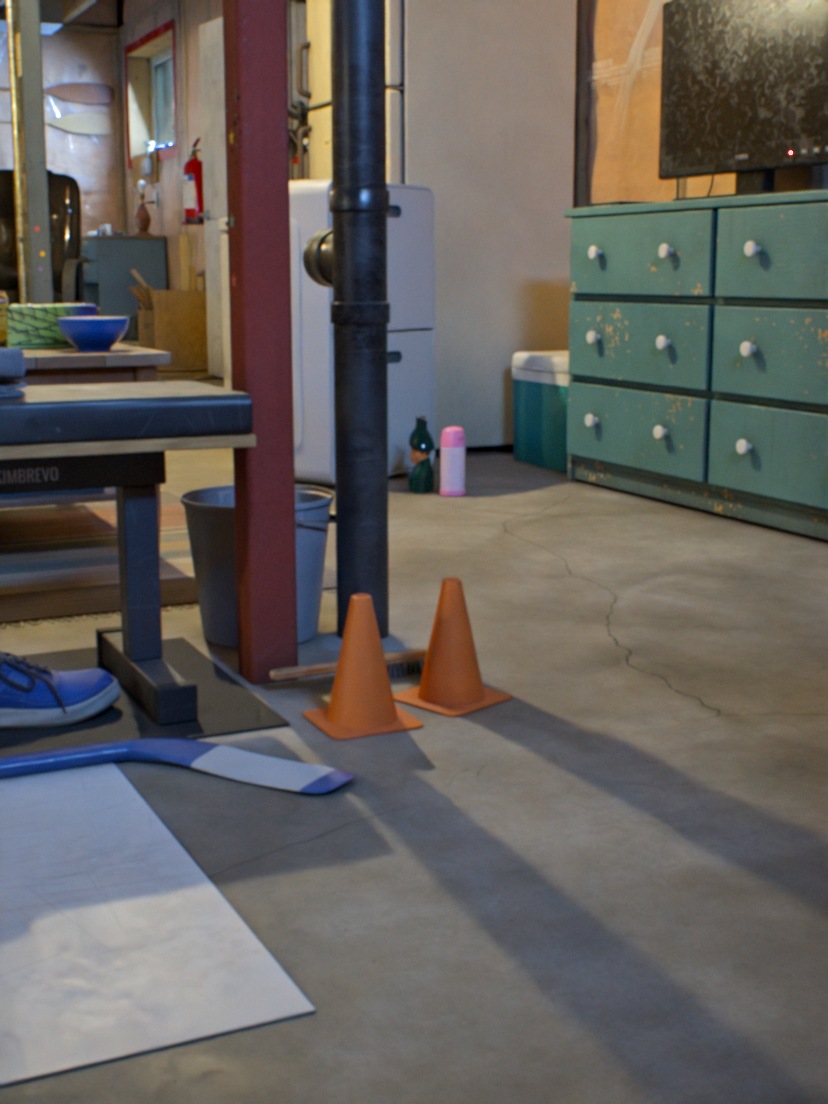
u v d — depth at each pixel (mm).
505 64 4639
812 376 3199
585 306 4034
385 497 2338
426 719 1977
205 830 1581
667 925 1348
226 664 2256
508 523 3532
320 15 4922
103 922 1348
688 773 1761
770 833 1570
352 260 2239
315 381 4028
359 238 2231
